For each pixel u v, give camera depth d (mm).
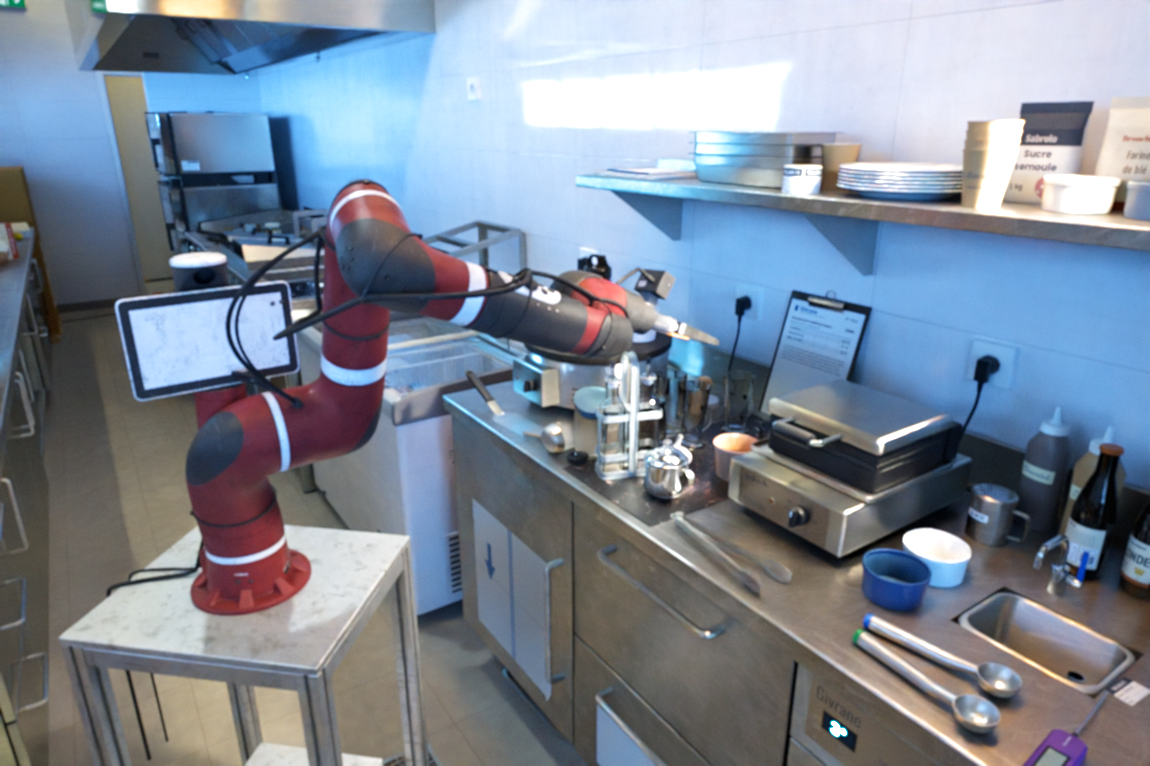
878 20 1540
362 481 2672
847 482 1288
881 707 961
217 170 5201
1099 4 1219
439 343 3315
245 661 1180
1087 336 1325
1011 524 1292
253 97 6014
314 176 5175
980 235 1448
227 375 1230
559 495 1621
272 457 1193
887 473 1256
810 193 1456
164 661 1212
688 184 1704
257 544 1298
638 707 1509
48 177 6375
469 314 1014
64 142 6369
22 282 3509
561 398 1870
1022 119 1269
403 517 2341
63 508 3274
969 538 1321
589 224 2535
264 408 1193
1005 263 1419
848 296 1726
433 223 3625
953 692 963
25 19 6010
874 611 1124
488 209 3124
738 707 1239
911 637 1034
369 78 3971
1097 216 1098
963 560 1165
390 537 1528
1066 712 930
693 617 1297
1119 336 1283
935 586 1184
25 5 5950
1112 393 1309
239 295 1058
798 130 1755
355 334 1161
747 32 1826
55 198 6442
